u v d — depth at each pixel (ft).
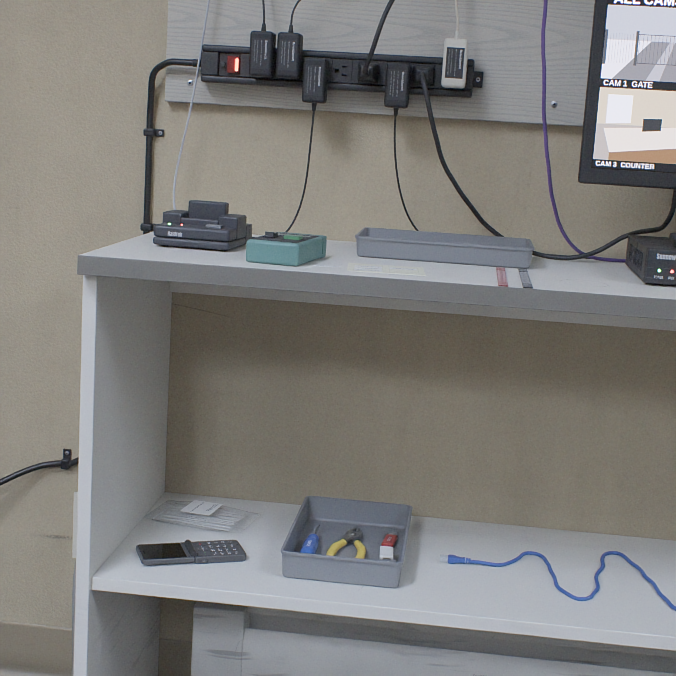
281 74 5.863
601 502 6.326
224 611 6.441
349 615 5.237
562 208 6.097
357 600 5.266
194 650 6.499
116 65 6.240
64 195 6.388
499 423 6.320
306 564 5.438
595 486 6.316
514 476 6.358
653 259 5.106
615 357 6.191
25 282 6.494
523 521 6.393
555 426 6.288
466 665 6.341
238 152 6.242
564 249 6.130
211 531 6.020
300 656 6.437
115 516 5.658
